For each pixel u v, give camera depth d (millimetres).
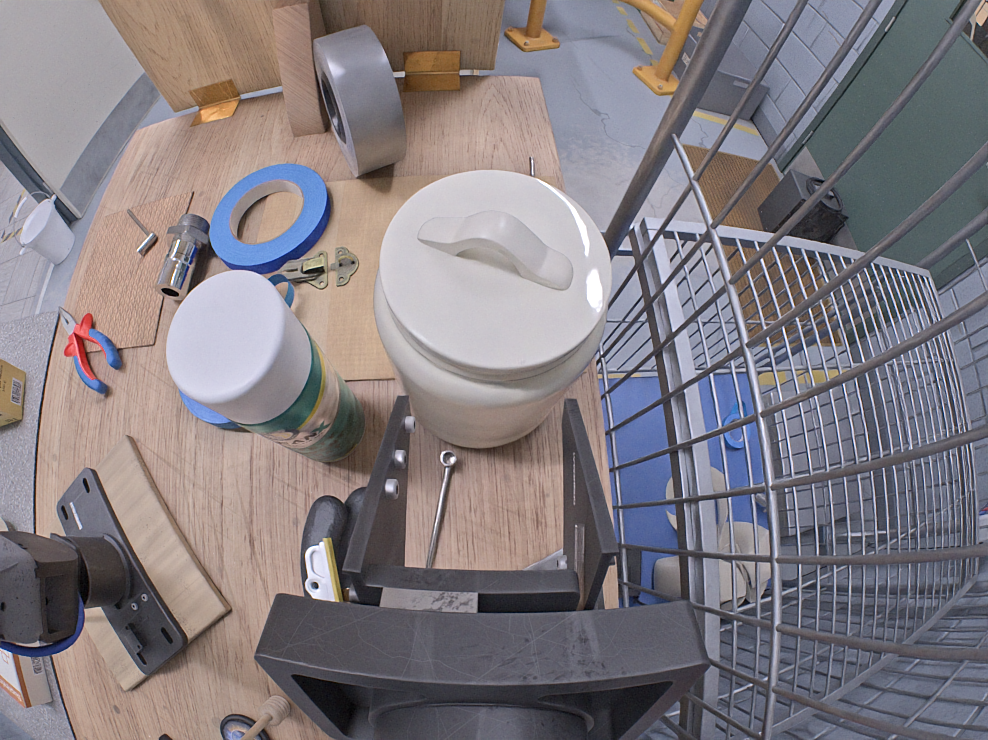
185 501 305
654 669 73
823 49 1182
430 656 77
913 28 626
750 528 947
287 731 251
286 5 296
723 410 1156
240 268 358
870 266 501
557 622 86
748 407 1166
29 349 324
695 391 396
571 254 207
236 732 236
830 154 1388
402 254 200
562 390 228
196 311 163
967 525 368
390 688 75
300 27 318
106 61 1123
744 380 1192
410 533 318
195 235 343
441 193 213
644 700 90
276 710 238
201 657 262
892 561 135
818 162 1481
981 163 73
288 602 86
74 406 314
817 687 436
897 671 286
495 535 323
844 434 1263
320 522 262
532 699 77
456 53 446
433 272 198
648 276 452
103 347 317
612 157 1640
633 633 82
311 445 256
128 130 1521
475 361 187
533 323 194
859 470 169
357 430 311
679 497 389
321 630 80
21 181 989
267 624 80
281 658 72
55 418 307
